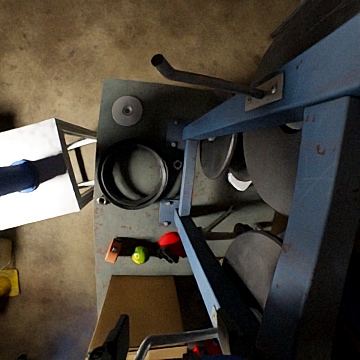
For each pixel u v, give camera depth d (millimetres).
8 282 1342
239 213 650
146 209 599
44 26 1181
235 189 635
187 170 514
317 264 92
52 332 1501
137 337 382
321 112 95
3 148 538
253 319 179
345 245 94
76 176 1364
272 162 207
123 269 615
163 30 1308
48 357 1527
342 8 128
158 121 569
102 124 545
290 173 174
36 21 1170
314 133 100
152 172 586
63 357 1550
